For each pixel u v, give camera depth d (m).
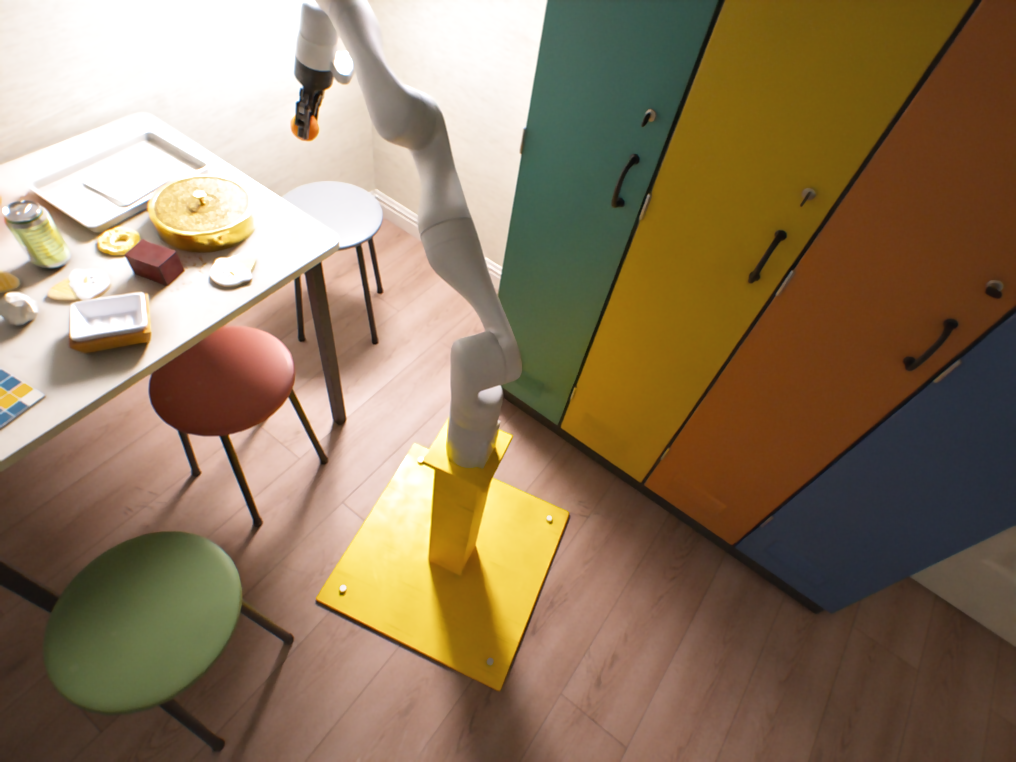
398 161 2.224
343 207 1.791
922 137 0.836
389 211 2.424
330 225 1.734
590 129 1.144
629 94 1.054
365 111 2.126
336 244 1.287
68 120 1.367
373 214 1.788
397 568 1.604
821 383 1.181
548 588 1.643
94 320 1.046
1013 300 0.891
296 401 1.498
